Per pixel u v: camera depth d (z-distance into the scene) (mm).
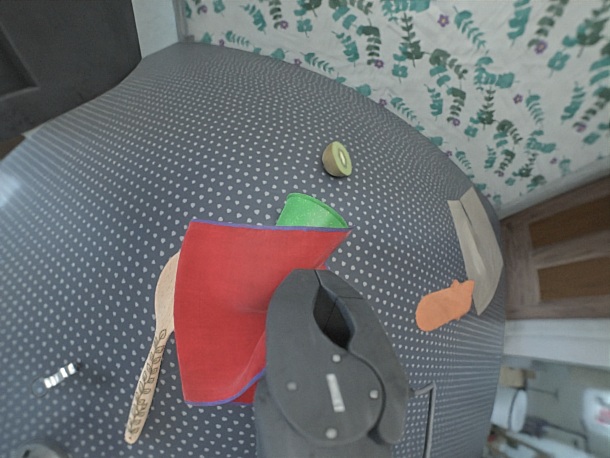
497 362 319
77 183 162
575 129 185
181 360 154
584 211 379
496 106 288
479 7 140
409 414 210
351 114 397
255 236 203
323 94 397
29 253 105
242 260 197
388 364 68
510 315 630
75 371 92
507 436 856
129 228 185
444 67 285
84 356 108
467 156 474
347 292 117
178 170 233
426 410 220
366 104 442
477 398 259
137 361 138
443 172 458
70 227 144
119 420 97
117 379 117
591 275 306
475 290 352
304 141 319
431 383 77
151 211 203
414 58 303
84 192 165
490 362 308
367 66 376
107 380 111
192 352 165
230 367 173
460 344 290
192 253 188
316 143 325
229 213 240
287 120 326
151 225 199
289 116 332
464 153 472
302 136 322
